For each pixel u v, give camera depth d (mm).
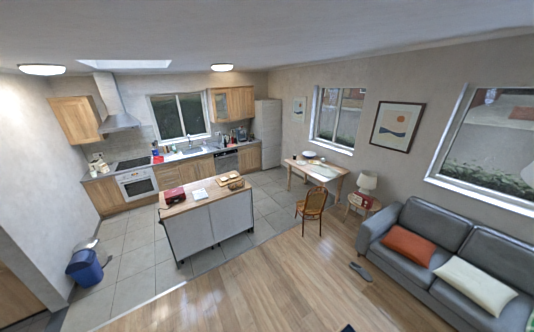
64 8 642
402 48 2020
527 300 1449
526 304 1425
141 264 2392
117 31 927
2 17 688
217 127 4289
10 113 1863
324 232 2733
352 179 3030
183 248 2238
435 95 1897
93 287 2144
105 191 3102
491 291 1443
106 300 2004
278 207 3328
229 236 2551
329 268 2212
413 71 2009
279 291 1999
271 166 4758
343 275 2125
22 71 2158
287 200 3509
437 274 1637
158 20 806
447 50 1749
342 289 1985
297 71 3567
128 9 679
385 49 2107
